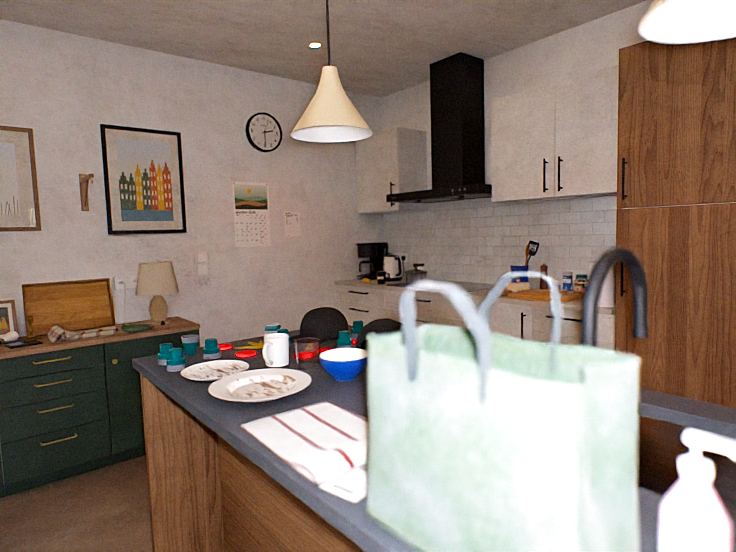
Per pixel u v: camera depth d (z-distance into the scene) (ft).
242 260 12.069
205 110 11.301
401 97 14.026
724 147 6.573
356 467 2.782
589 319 2.408
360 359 4.331
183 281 11.157
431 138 12.010
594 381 1.710
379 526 2.219
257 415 3.641
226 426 3.448
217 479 6.078
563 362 2.002
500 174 10.258
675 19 2.525
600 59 9.589
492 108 10.288
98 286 9.982
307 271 13.314
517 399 1.610
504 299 9.400
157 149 10.619
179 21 9.137
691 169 6.893
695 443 1.769
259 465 3.021
